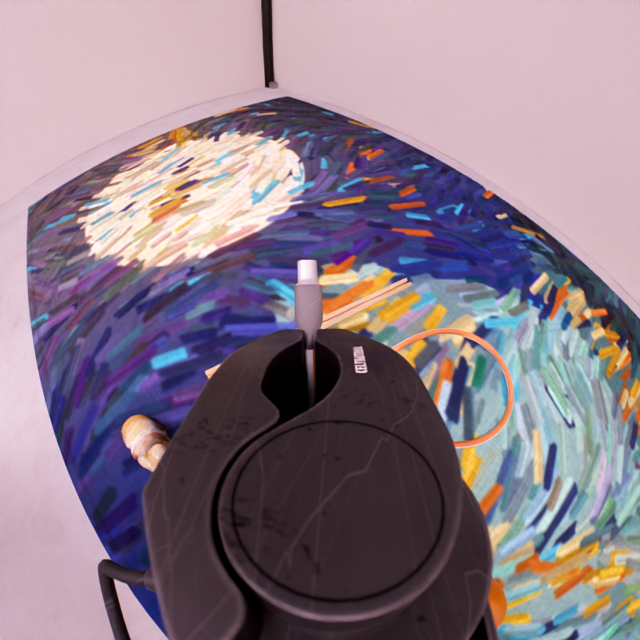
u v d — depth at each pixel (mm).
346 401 65
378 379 74
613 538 128
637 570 104
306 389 142
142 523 136
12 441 143
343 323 228
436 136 414
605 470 162
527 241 314
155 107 457
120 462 155
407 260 271
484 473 169
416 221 306
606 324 252
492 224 322
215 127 433
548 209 341
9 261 246
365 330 226
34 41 186
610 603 95
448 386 204
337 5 336
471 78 300
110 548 121
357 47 384
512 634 100
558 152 277
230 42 446
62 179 353
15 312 208
